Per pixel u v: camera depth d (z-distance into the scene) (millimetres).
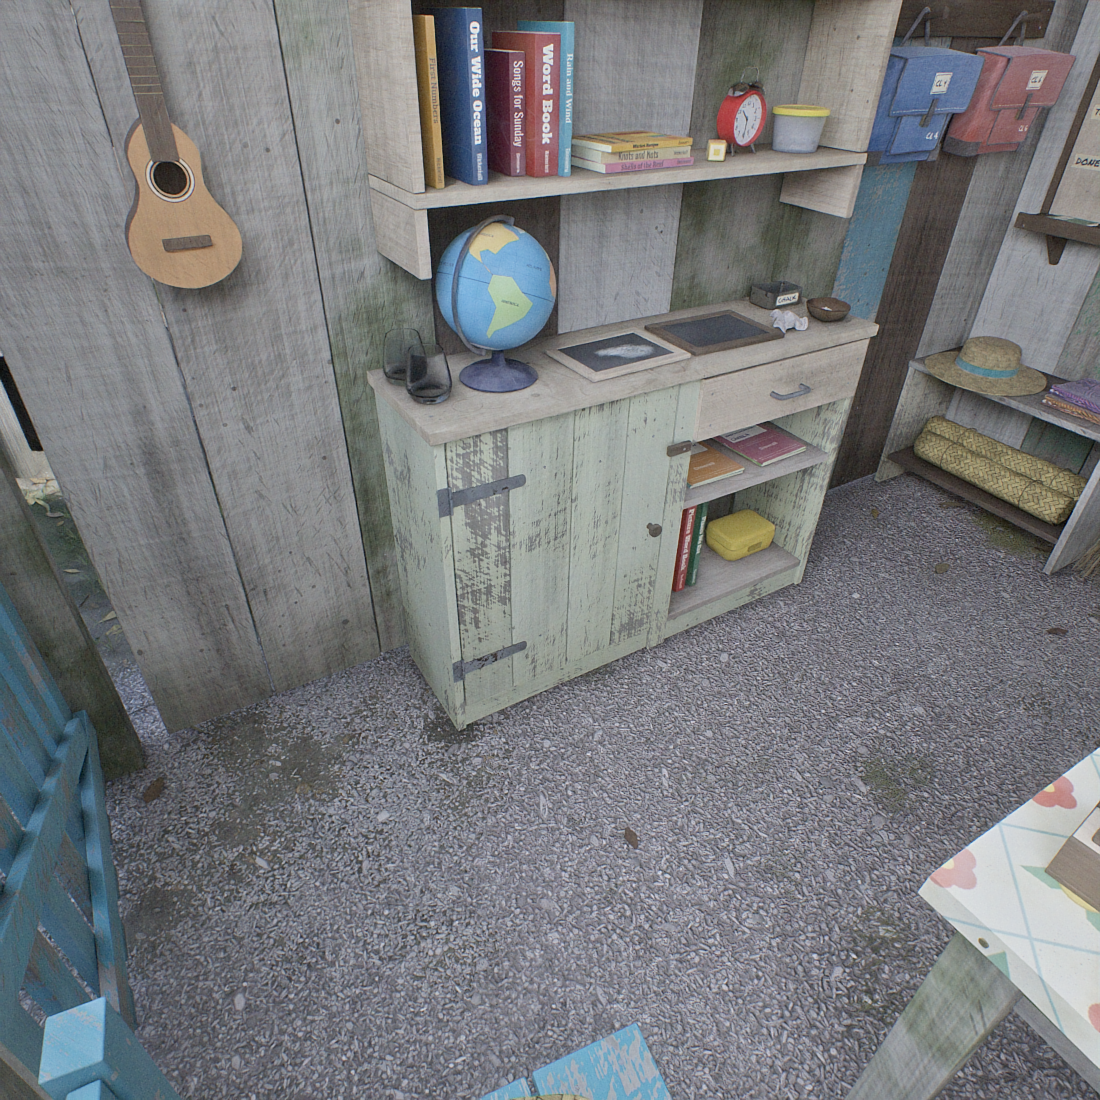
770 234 1931
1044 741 1813
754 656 2039
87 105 1103
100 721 1589
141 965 1357
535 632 1767
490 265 1304
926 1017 826
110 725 1607
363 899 1464
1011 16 1947
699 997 1327
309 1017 1291
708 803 1655
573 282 1695
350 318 1471
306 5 1179
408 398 1435
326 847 1554
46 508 2582
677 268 1830
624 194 1647
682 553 2033
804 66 1711
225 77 1171
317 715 1845
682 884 1499
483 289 1313
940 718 1868
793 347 1701
